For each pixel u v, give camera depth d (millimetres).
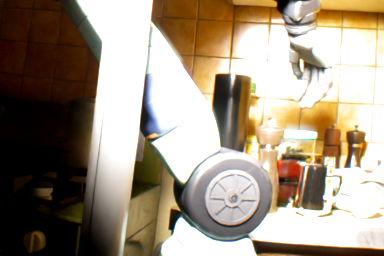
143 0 598
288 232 809
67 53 1682
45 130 1550
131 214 1175
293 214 883
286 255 834
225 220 614
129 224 1164
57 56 1690
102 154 562
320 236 790
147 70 667
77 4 686
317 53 865
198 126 650
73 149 1318
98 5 677
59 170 1468
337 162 1255
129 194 565
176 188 701
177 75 676
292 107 1432
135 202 1203
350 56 1411
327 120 1392
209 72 1531
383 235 755
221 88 1185
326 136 1279
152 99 655
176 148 644
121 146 562
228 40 1535
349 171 1055
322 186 857
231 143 1143
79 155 1309
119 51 583
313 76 933
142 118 681
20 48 1737
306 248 826
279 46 1484
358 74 1392
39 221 906
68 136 1341
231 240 619
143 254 1325
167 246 663
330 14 1457
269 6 1516
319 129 1393
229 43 1532
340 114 1383
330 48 1435
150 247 1402
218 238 614
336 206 937
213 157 637
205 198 618
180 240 645
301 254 826
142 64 590
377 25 1406
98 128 573
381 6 1338
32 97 1685
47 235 896
